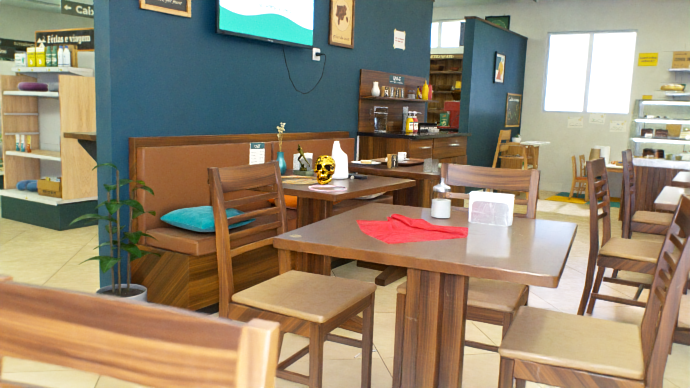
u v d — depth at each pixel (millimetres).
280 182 2446
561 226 2060
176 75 3363
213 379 640
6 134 5494
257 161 3137
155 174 3171
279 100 4157
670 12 7929
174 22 3311
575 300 3718
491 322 2163
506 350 1728
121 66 3054
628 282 3353
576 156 8732
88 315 714
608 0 8304
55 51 5157
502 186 2533
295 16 4083
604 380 1636
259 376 612
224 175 2153
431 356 1892
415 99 5567
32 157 5291
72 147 5121
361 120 5080
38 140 5779
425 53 6041
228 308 2120
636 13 8139
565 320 1983
